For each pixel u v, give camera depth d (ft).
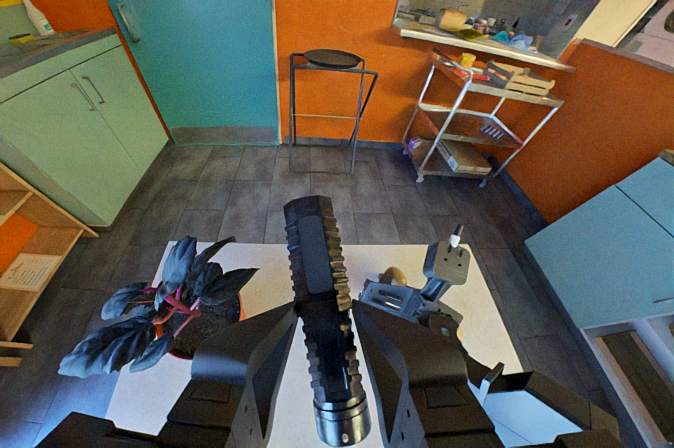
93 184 3.421
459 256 0.766
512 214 5.201
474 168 5.079
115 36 3.532
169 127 5.415
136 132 4.418
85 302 3.160
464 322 1.173
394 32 3.964
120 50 3.699
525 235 4.780
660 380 2.551
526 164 5.357
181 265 0.537
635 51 4.784
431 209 5.061
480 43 3.638
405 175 5.770
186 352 0.766
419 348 0.202
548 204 4.773
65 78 2.751
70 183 2.992
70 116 2.903
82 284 3.335
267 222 4.494
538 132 4.969
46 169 2.617
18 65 2.140
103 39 3.293
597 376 2.867
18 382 2.373
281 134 6.029
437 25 4.513
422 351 0.197
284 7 3.607
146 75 4.277
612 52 3.296
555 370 2.973
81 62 3.000
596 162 3.742
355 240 4.373
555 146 4.562
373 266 1.374
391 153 6.363
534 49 4.289
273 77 4.565
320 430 0.314
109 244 3.868
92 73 3.185
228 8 3.450
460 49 4.159
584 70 3.819
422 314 0.780
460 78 3.497
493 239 4.630
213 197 4.813
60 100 2.721
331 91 5.037
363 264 1.379
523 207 5.415
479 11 11.880
